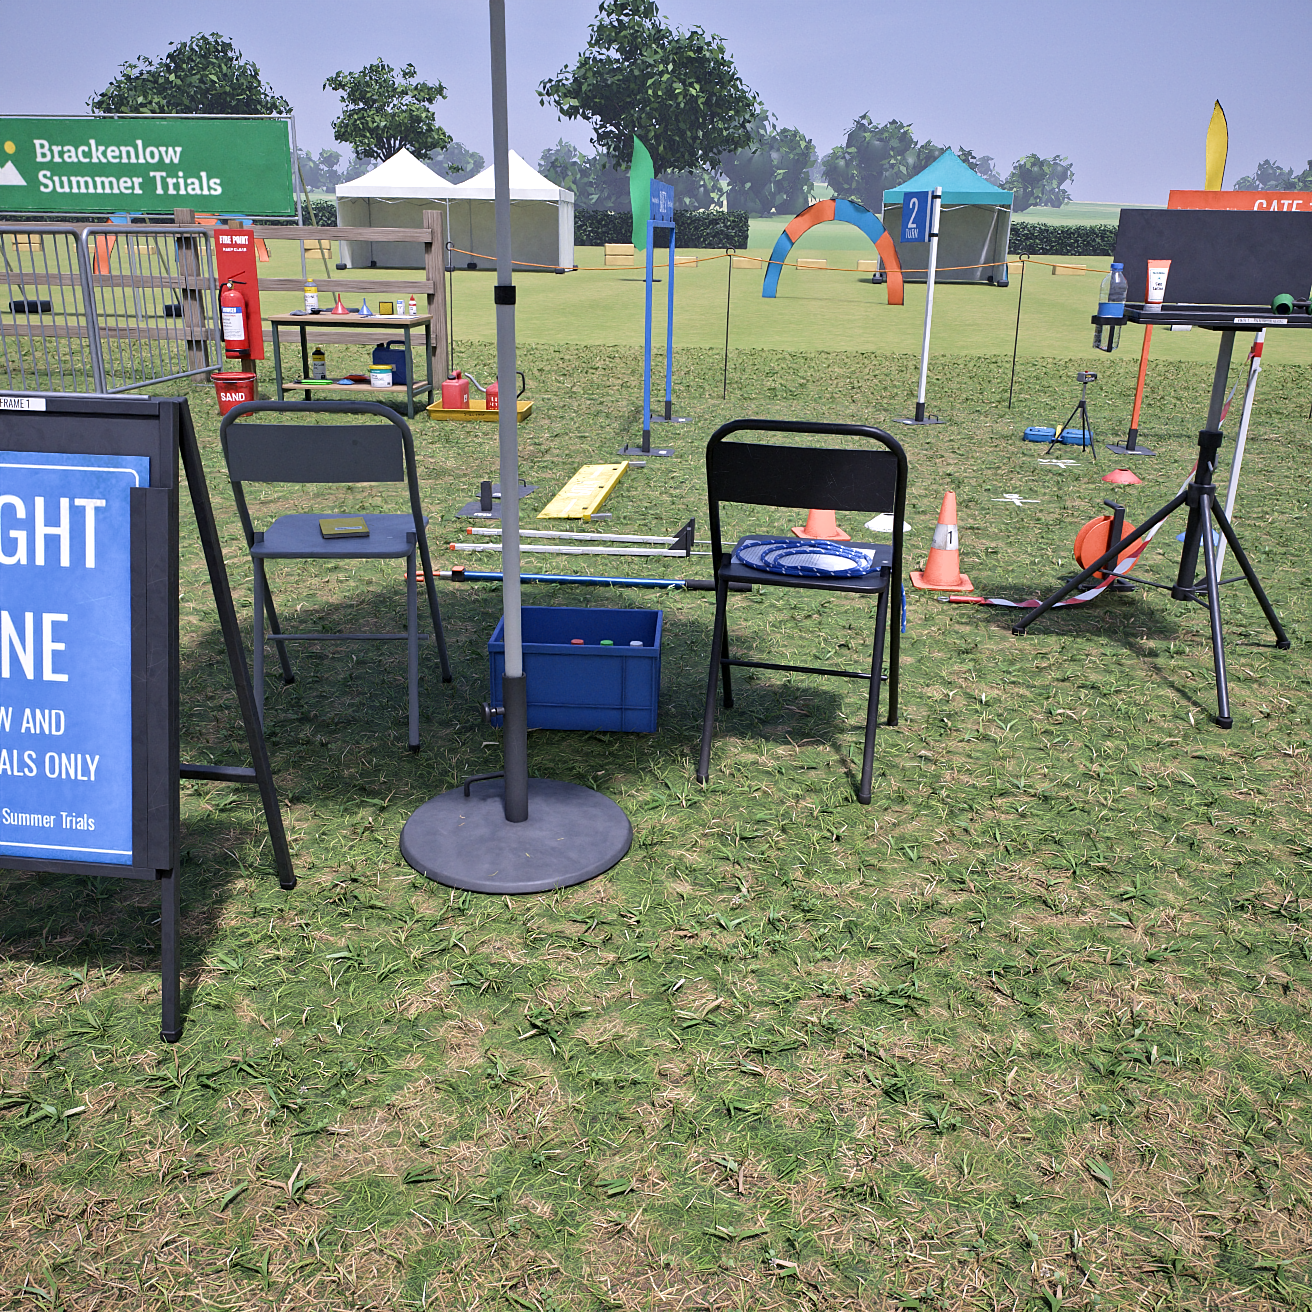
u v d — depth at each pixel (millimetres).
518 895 2143
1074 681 3229
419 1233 1420
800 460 2320
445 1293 1340
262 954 1957
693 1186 1497
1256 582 3374
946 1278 1356
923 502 5368
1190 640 3577
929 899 2126
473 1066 1704
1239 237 3164
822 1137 1582
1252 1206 1481
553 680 2807
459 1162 1528
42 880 2164
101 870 1704
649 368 6292
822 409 8167
